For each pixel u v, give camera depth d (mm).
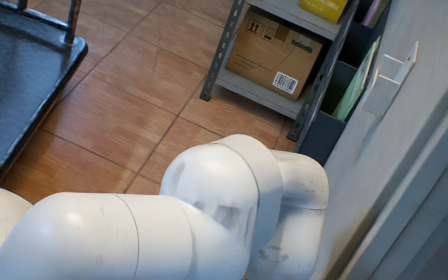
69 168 2288
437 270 544
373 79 969
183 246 491
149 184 2349
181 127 2641
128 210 472
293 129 2768
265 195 540
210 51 3128
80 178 2269
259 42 2694
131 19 3125
